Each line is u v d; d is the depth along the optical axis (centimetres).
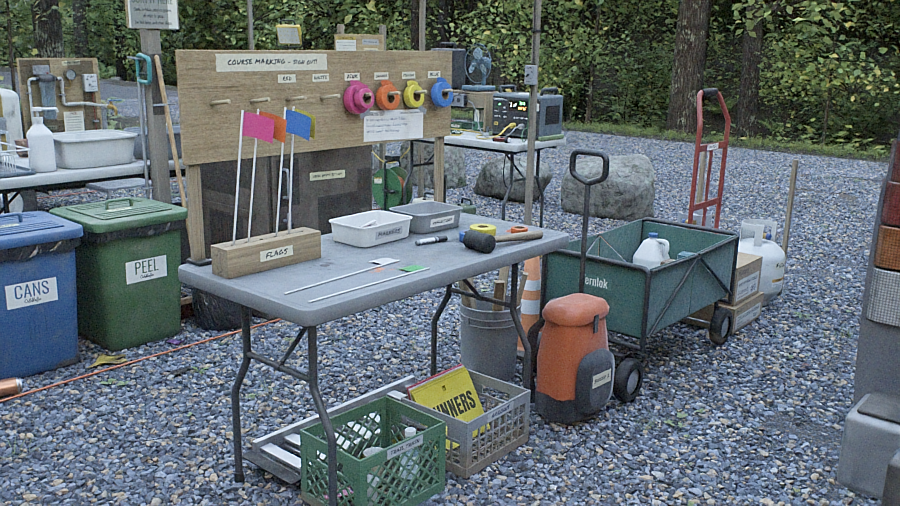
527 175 547.3
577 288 347.7
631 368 328.0
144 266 376.2
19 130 591.2
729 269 386.8
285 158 411.1
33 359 347.0
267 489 264.7
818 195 806.1
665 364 373.5
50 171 400.2
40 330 346.4
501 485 271.2
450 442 275.5
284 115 237.3
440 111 314.6
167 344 387.4
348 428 294.3
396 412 275.8
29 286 338.6
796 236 632.4
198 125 237.5
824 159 1061.2
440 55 308.9
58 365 355.8
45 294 344.3
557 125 575.5
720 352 391.5
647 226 414.4
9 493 259.6
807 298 477.1
